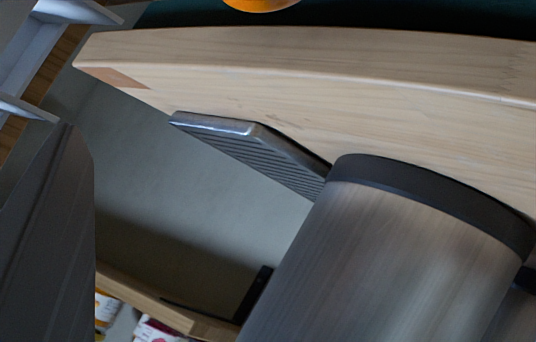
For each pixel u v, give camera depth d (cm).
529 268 61.8
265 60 36.1
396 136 38.5
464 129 31.9
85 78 173.7
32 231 8.8
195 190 135.4
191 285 128.2
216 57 39.0
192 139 141.0
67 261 10.1
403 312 43.5
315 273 45.7
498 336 61.9
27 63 13.7
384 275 43.5
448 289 43.6
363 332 43.8
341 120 39.9
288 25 35.9
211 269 126.0
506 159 33.6
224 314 120.8
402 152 41.5
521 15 28.3
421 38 29.4
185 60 41.0
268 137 49.7
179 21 46.9
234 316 118.2
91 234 10.9
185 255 131.6
